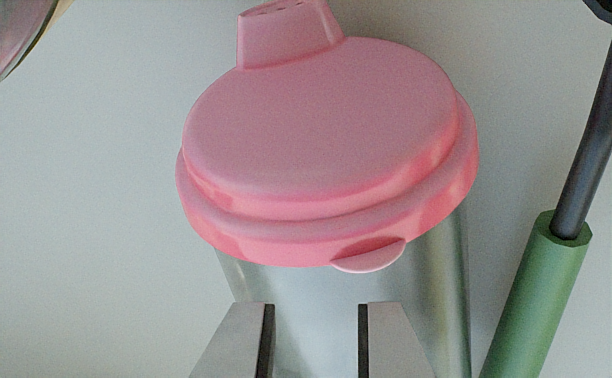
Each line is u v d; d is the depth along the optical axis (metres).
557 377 0.390
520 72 0.335
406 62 0.312
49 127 0.375
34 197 0.391
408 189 0.286
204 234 0.300
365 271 0.281
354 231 0.282
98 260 0.400
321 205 0.281
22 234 0.400
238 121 0.304
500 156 0.351
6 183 0.390
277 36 0.319
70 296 0.411
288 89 0.312
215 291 0.397
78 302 0.411
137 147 0.373
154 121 0.366
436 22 0.332
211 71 0.353
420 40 0.336
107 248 0.396
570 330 0.379
